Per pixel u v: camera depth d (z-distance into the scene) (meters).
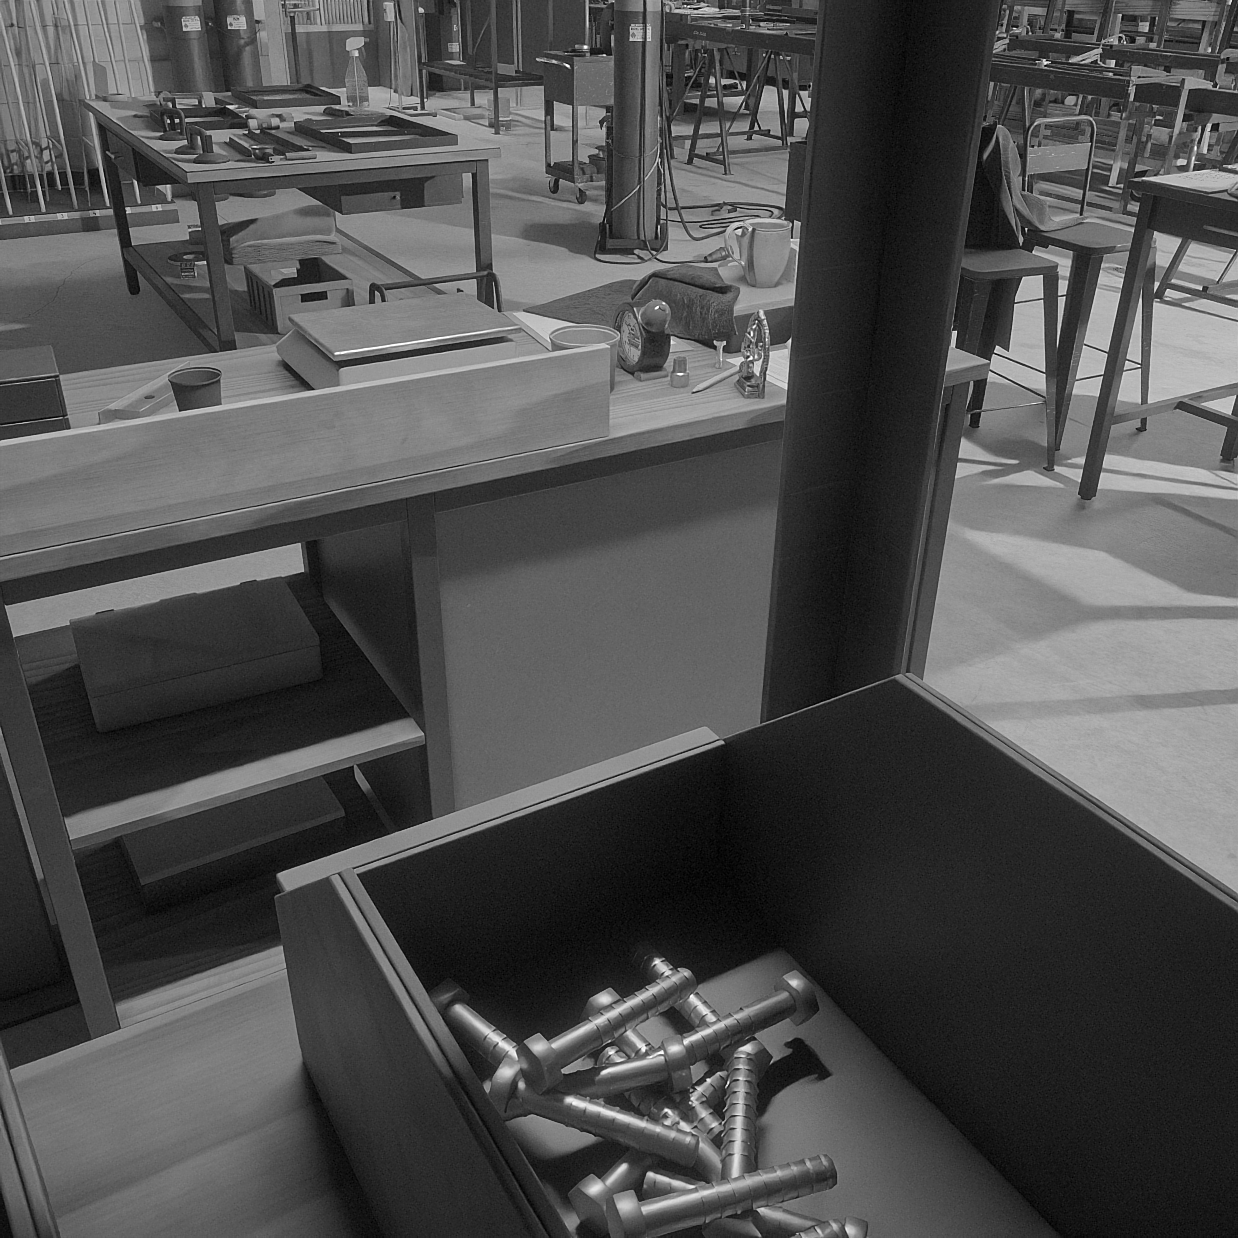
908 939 0.334
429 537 1.669
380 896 0.345
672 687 2.042
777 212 7.559
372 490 1.575
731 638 2.061
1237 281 5.731
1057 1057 0.293
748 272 2.112
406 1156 0.257
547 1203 0.182
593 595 1.871
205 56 7.303
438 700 1.798
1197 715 2.770
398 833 0.352
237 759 1.756
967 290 3.681
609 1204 0.283
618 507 1.821
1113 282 6.146
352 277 5.213
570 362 1.641
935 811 0.310
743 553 1.989
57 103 7.240
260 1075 0.354
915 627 2.282
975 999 0.315
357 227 7.077
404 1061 0.236
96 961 1.700
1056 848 0.276
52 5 6.926
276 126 4.663
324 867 0.339
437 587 1.711
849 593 0.443
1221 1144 0.256
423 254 6.521
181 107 5.188
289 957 0.331
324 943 0.279
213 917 1.972
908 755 0.314
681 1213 0.281
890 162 0.372
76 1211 0.316
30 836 2.368
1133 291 3.474
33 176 7.292
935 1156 0.328
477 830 0.354
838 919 0.361
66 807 1.657
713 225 7.216
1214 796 2.512
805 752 0.355
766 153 9.498
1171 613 3.182
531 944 0.386
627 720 2.024
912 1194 0.318
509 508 1.725
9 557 1.385
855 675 0.452
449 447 1.606
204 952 1.906
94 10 7.129
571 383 1.656
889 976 0.346
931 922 0.323
